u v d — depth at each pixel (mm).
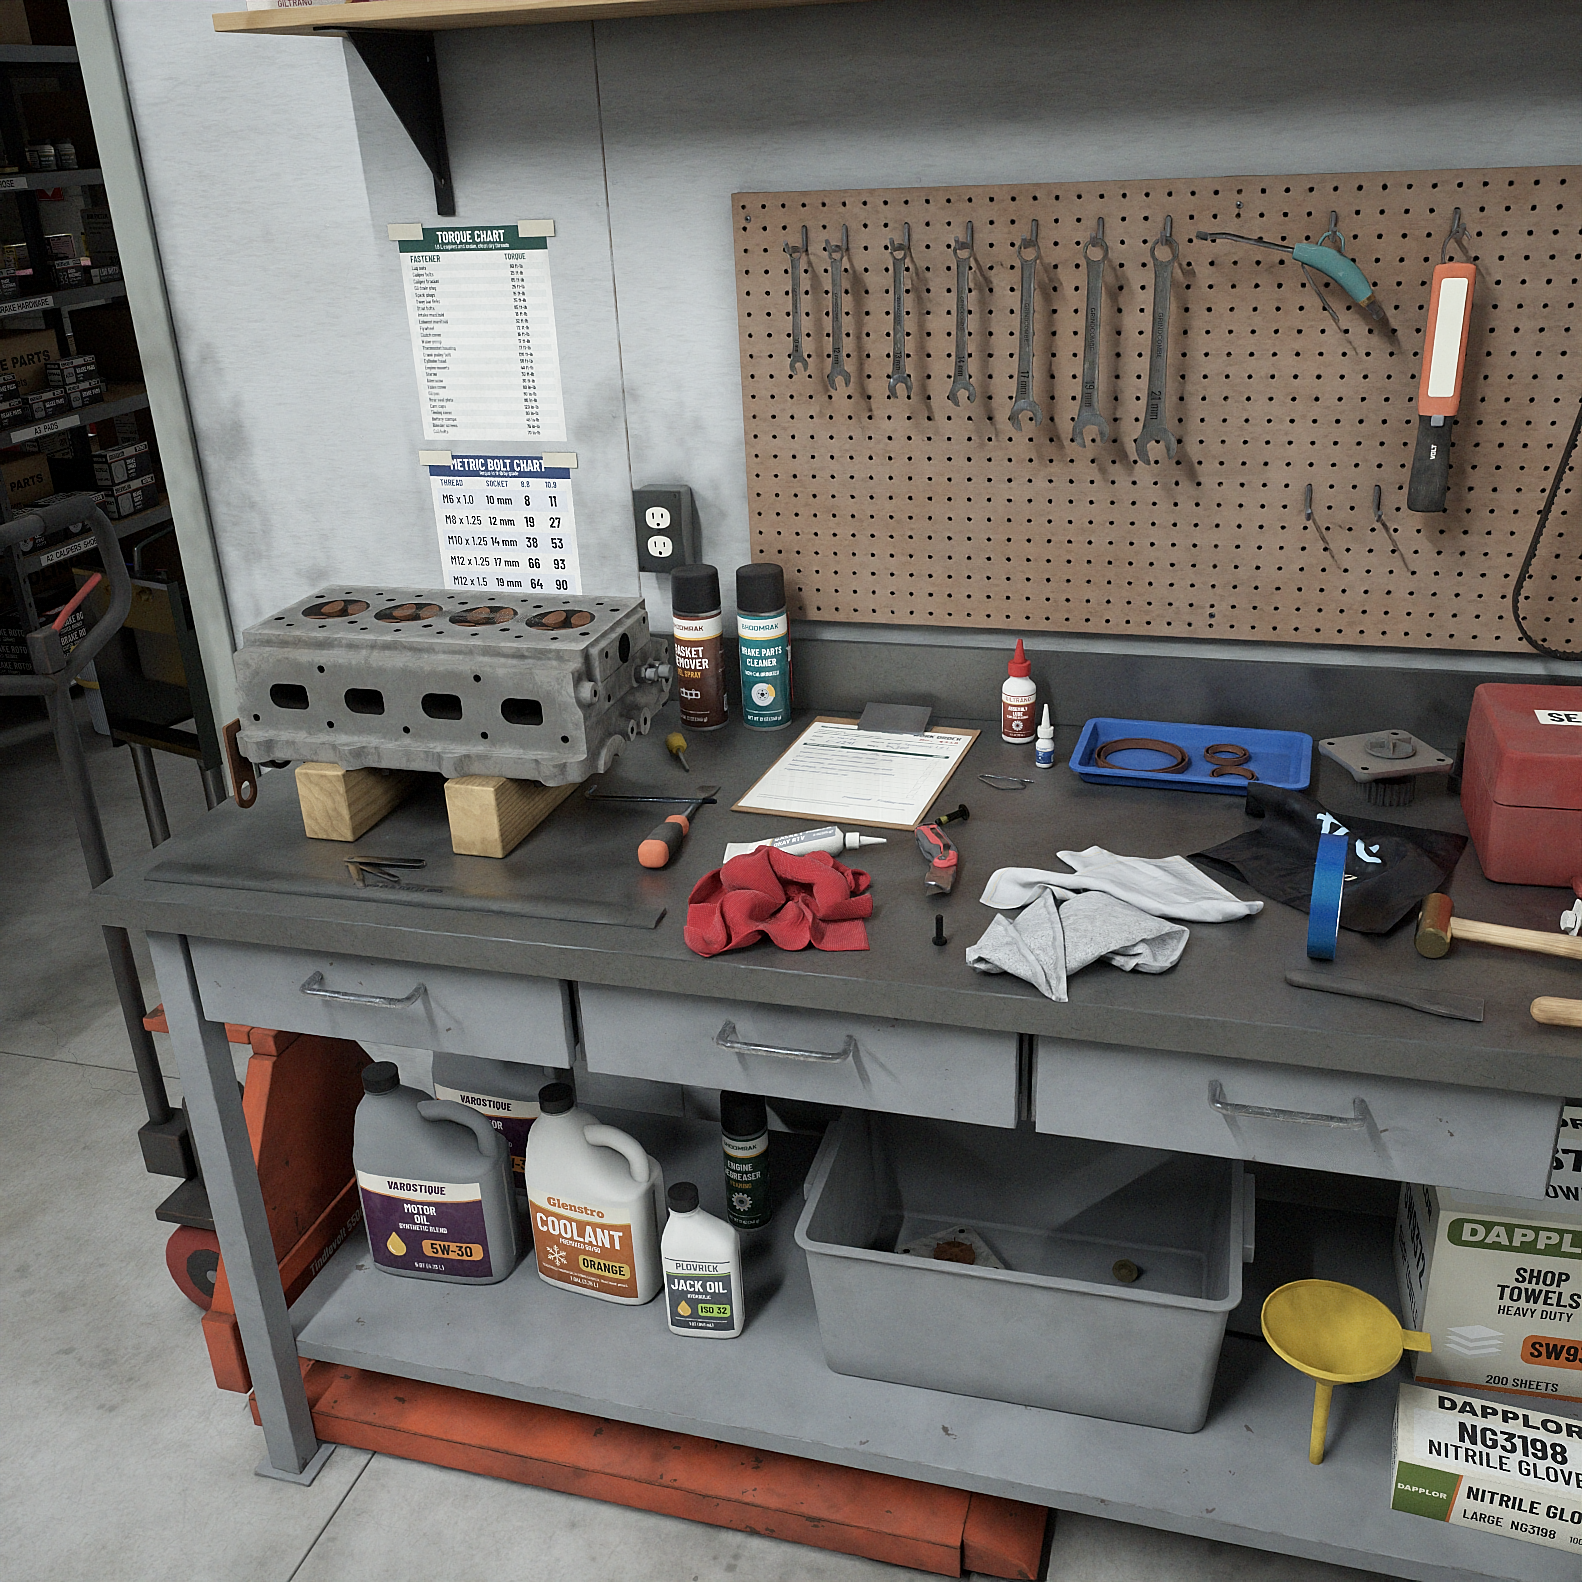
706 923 1579
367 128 2038
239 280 2178
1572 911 1500
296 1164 2236
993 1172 2182
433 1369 2018
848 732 2066
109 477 5149
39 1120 2912
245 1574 1976
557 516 2180
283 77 2044
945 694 2095
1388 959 1482
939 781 1905
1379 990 1417
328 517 2288
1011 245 1869
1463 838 1700
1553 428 1758
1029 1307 1826
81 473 5366
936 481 1984
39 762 4588
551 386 2106
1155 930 1491
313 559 2324
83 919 3653
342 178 2075
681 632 2056
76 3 2068
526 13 1712
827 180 1899
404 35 1919
